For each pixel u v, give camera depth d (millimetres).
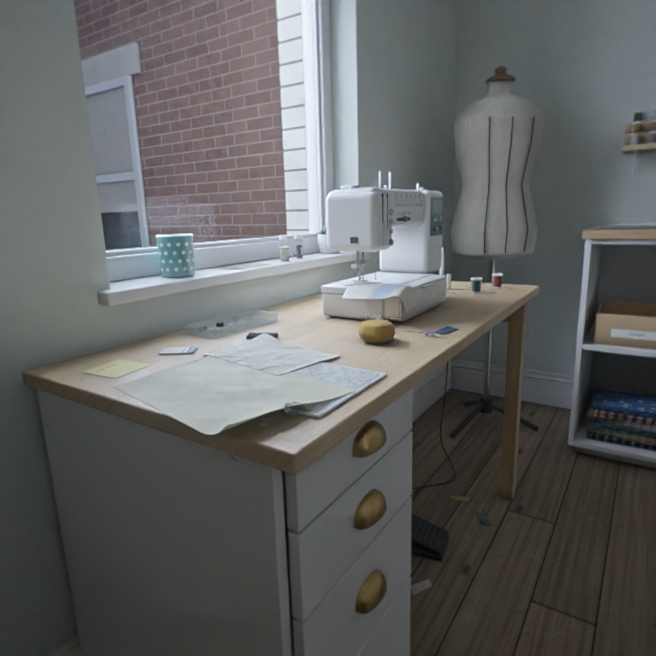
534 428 2190
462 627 1181
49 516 918
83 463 809
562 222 2305
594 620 1189
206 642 713
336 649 703
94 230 936
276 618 613
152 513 723
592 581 1313
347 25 1637
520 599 1260
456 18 2345
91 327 950
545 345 2458
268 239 1534
